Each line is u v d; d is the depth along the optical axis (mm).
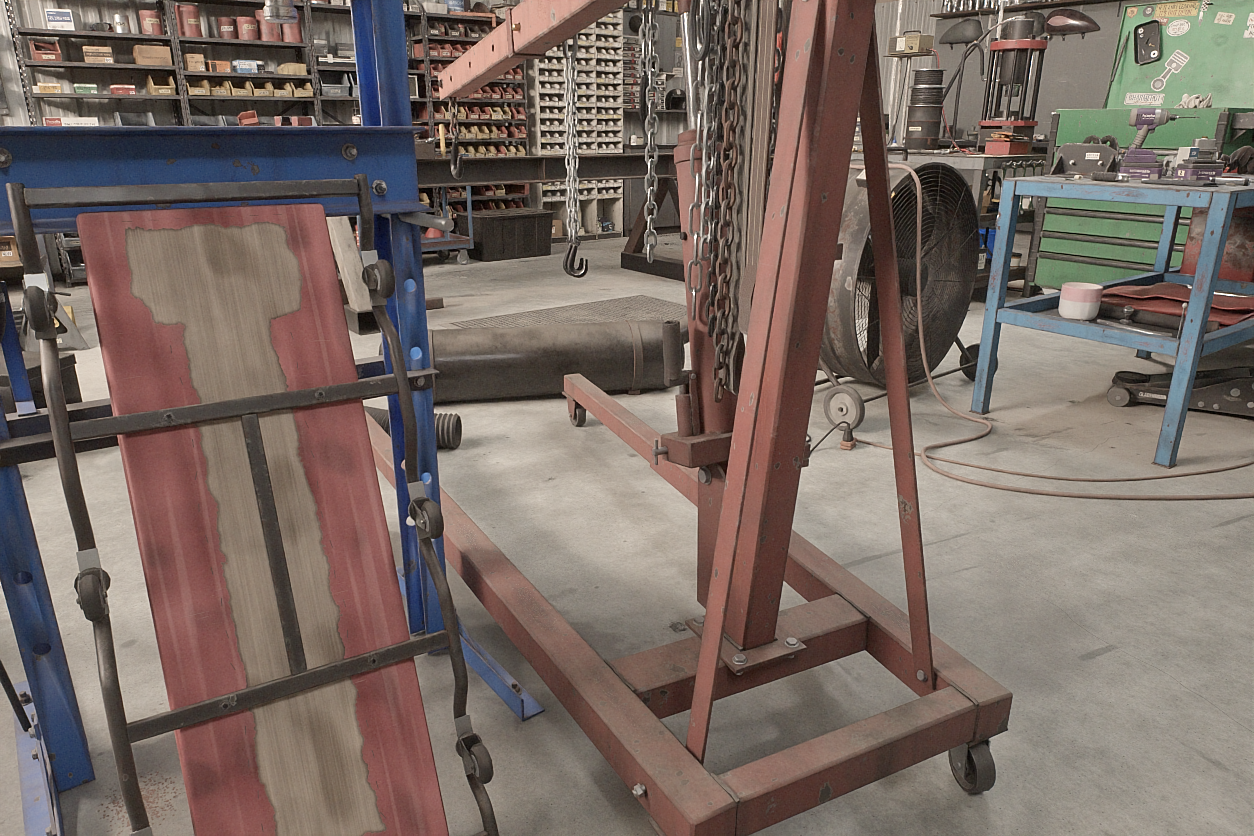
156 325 1183
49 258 6005
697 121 1343
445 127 7266
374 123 1536
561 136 7894
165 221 1204
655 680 1421
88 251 1155
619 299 5441
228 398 1215
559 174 5553
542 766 1496
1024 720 1616
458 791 1439
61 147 1188
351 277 4527
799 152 1154
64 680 1384
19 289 5745
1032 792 1441
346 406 1292
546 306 5266
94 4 5757
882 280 1244
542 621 1586
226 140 1309
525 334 3373
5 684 1500
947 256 3675
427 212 7556
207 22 6180
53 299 1146
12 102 5657
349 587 1263
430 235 6639
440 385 3292
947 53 9392
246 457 1217
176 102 6139
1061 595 2047
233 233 1245
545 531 2359
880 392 3598
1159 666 1779
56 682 1377
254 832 1166
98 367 3921
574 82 2005
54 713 1388
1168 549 2271
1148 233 4526
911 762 1328
